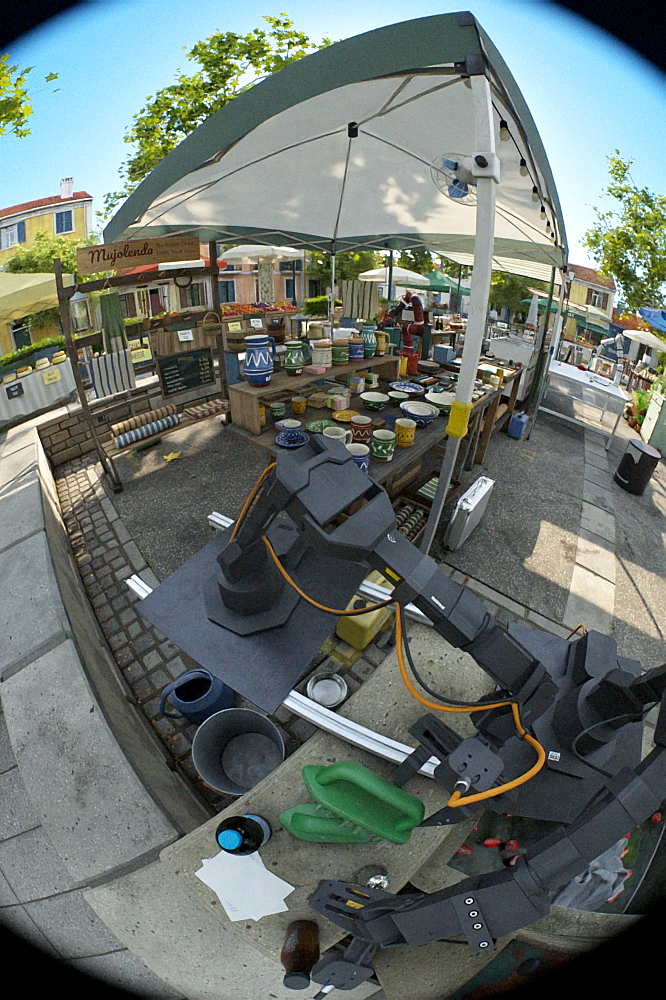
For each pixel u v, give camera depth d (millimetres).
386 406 1553
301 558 718
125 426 2158
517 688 226
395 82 506
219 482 2335
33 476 1502
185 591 629
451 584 286
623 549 1621
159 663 1158
